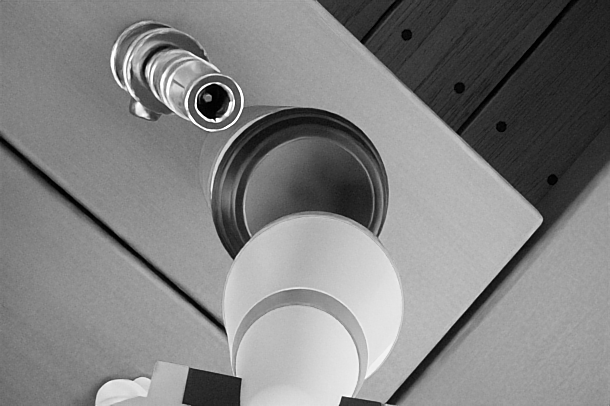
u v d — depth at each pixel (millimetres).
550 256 749
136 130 696
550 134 1760
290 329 261
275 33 702
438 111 1727
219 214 609
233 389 246
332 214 379
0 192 688
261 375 236
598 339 762
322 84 711
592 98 1764
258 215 605
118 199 700
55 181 694
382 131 721
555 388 761
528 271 748
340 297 294
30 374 704
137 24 684
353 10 1688
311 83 710
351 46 711
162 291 711
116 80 688
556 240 748
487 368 752
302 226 358
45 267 698
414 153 726
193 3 692
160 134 699
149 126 697
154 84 612
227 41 698
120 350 711
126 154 697
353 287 310
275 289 294
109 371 712
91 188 696
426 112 724
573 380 762
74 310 704
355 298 303
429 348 744
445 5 1709
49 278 699
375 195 612
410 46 1708
